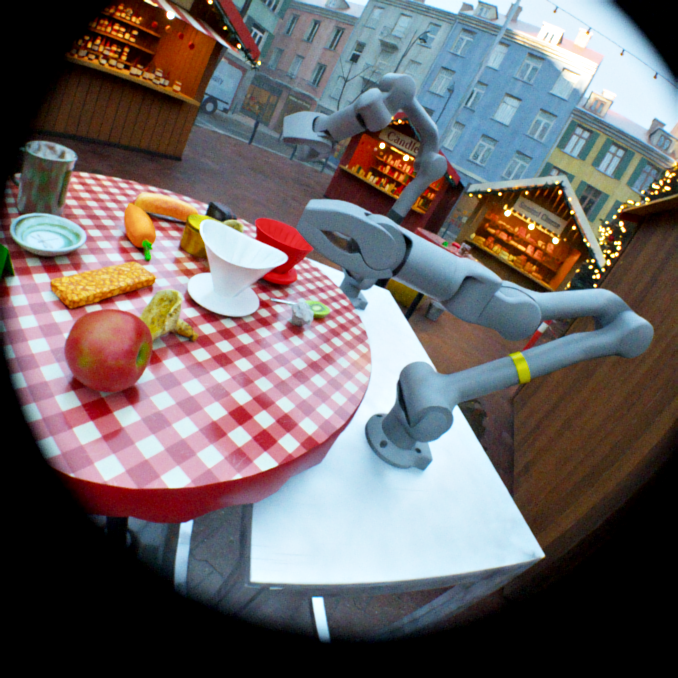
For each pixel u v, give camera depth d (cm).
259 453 28.1
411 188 85.8
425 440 44.9
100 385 22.7
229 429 28.7
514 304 41.3
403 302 417.0
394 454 48.6
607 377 177.9
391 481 45.4
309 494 37.6
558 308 43.8
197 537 97.2
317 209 35.8
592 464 139.2
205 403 29.8
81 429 21.2
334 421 36.3
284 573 28.1
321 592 30.5
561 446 177.9
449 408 45.3
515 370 47.4
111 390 23.6
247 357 38.5
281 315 50.6
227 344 38.7
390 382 68.9
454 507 46.0
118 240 45.3
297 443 31.1
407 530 39.1
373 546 35.1
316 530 33.9
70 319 29.1
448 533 41.2
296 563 29.6
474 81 461.5
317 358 45.4
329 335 52.4
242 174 640.3
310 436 32.7
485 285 40.4
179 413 27.4
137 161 399.6
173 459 23.5
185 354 33.8
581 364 224.0
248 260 48.4
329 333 53.0
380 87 70.6
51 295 30.0
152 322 33.4
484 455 61.4
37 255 33.2
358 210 39.5
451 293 40.6
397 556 35.1
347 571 31.1
